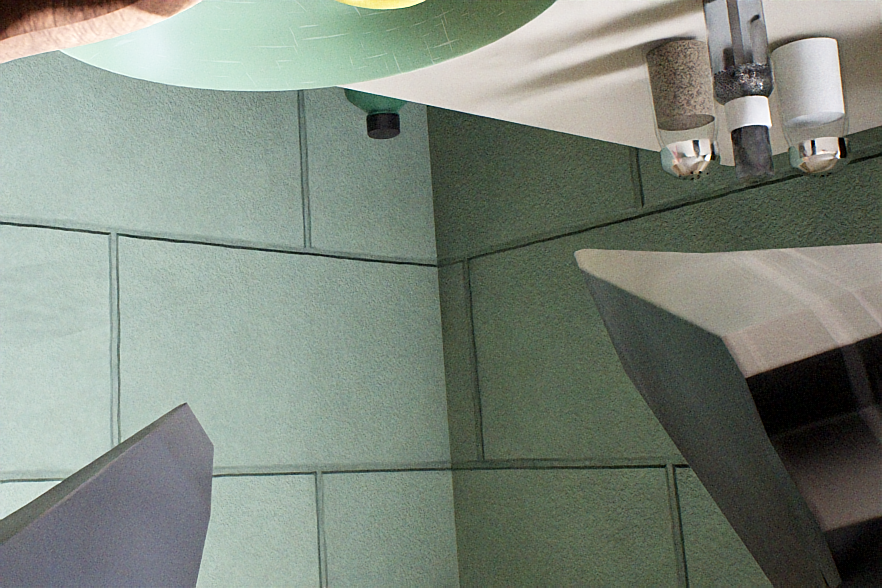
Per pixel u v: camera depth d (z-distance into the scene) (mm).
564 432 1111
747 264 103
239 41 513
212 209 1150
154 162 1123
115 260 1077
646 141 855
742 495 107
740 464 100
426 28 488
